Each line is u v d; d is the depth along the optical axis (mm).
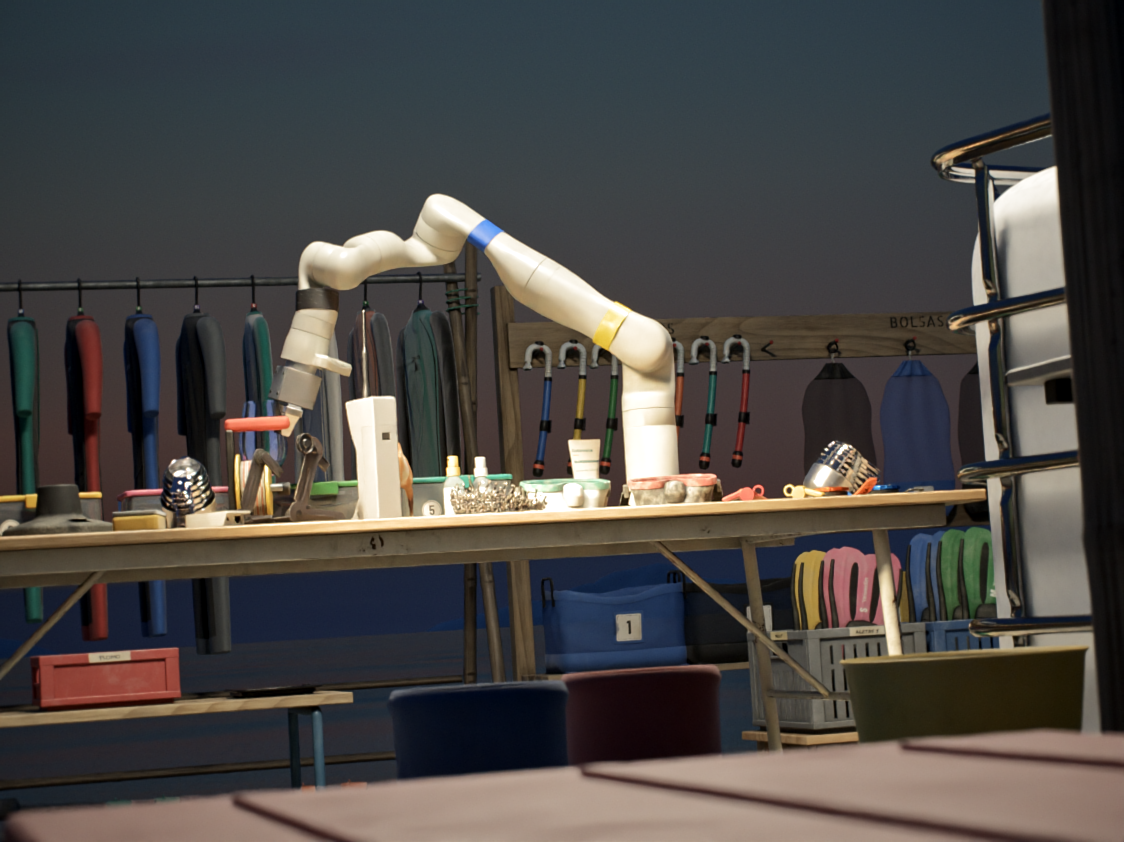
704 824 466
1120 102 1224
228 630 6878
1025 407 3268
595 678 1646
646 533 3743
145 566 3528
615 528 3730
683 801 527
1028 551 3266
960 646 5750
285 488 3967
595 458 4343
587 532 3717
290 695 5409
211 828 534
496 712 1462
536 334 7593
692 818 482
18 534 3643
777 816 474
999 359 3288
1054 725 1568
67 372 7217
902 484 7818
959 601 5965
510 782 627
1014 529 3270
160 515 3629
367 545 3621
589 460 4335
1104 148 1221
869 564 5810
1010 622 3248
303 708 5446
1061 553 3210
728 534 3780
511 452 7557
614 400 7585
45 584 4141
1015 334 3283
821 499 3797
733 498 3849
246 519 3735
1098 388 1215
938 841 405
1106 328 1215
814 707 5625
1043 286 3234
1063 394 2035
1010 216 3309
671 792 556
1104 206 1219
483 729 1461
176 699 7298
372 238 4160
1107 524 1209
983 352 3357
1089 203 1222
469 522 3638
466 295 7352
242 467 3904
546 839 455
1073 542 3190
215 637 6903
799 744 5988
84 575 4161
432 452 7204
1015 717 1554
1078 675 1591
